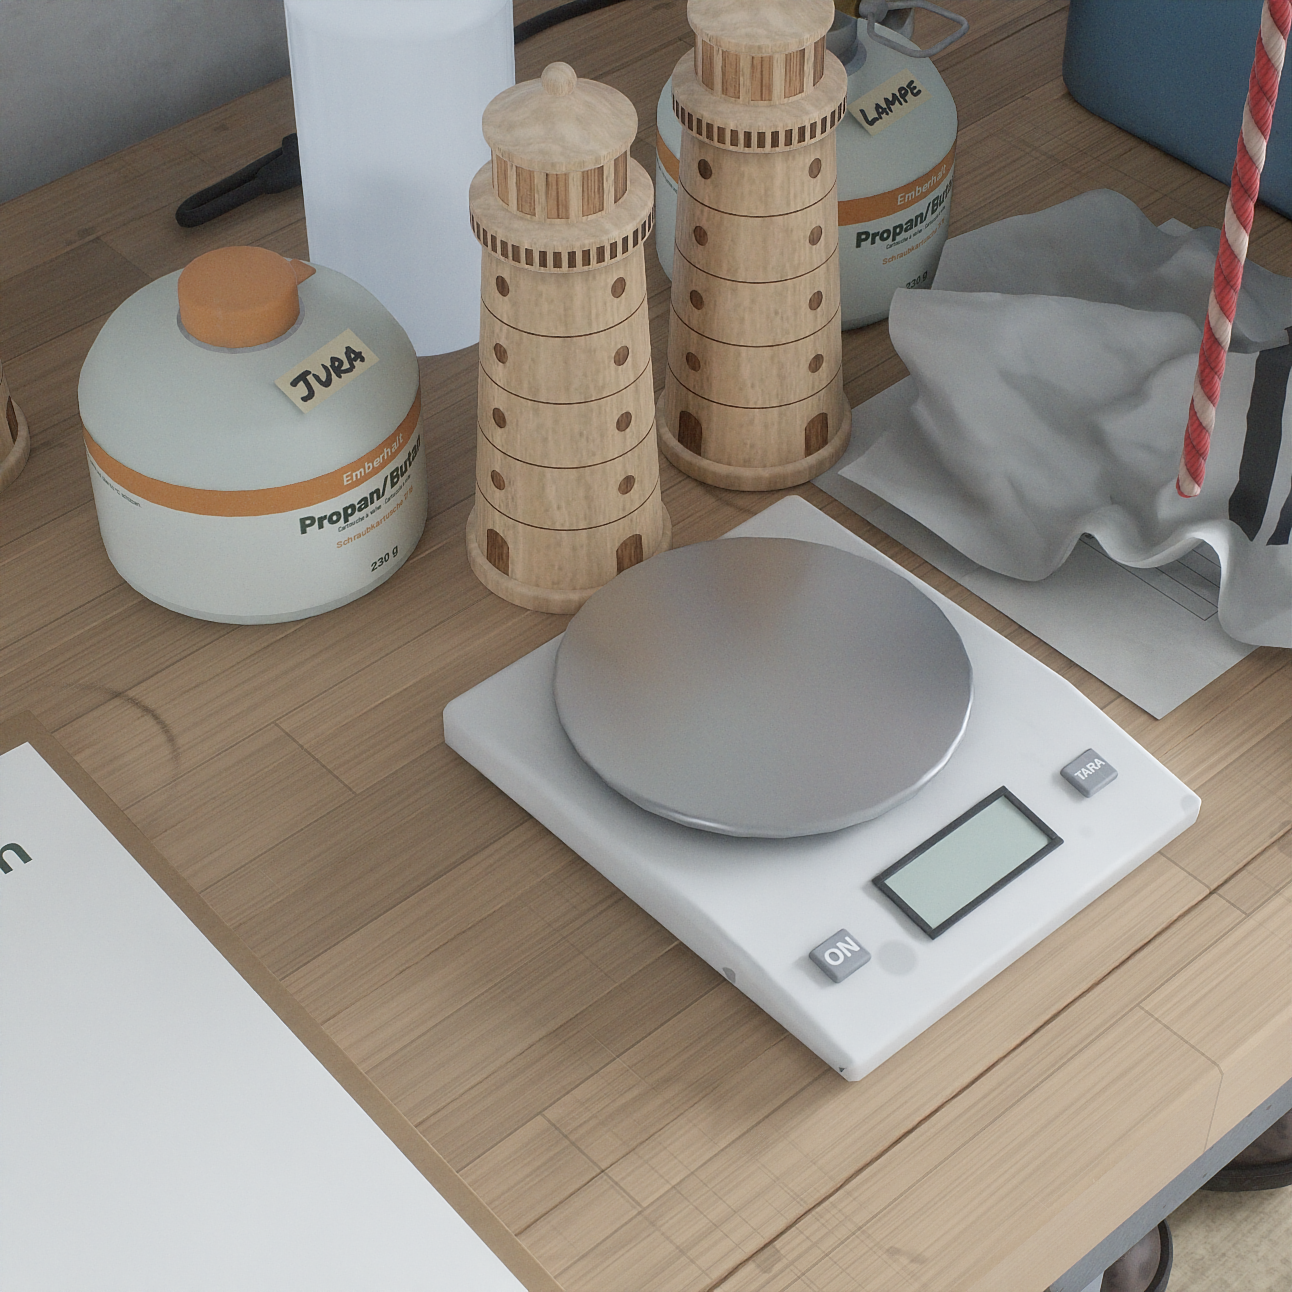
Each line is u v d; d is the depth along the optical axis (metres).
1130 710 0.849
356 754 0.835
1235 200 0.676
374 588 0.883
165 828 0.813
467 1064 0.750
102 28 1.067
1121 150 1.074
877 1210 0.716
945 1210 0.716
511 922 0.787
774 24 0.821
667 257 0.999
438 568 0.896
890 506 0.918
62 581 0.891
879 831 0.784
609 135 0.782
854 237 0.956
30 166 1.078
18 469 0.928
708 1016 0.762
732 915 0.760
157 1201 0.713
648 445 0.860
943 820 0.789
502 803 0.820
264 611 0.867
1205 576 0.893
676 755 0.792
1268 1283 1.352
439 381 0.968
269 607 0.866
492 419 0.847
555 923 0.786
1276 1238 1.371
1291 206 1.031
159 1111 0.733
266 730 0.842
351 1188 0.716
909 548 0.903
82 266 1.017
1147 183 1.058
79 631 0.875
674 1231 0.711
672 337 0.911
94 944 0.775
